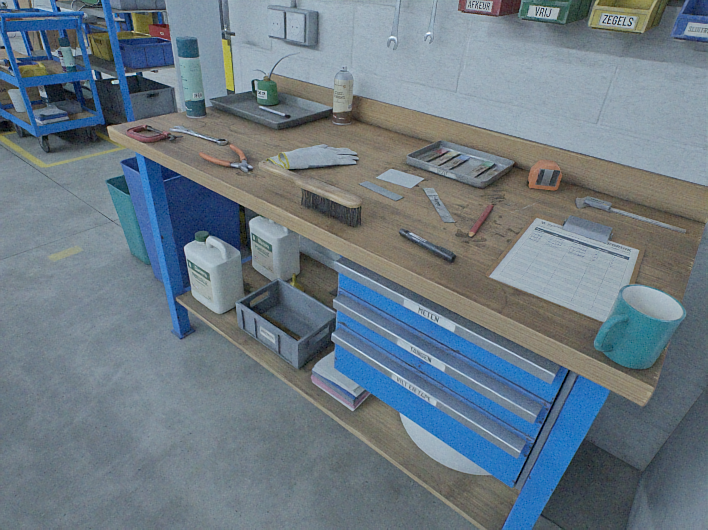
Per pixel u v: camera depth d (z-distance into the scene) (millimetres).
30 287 2025
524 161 1250
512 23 1157
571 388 756
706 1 904
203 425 1487
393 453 1218
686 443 1116
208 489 1311
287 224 982
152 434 1448
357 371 1102
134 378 1632
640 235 974
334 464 1399
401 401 1038
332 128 1471
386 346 993
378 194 1070
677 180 1042
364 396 1347
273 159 1169
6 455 1361
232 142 1307
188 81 1412
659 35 981
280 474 1362
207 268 1542
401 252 859
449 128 1353
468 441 947
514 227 971
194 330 1848
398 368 976
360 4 1410
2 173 2989
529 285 787
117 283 2086
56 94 3515
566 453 811
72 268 2162
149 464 1364
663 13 953
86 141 3563
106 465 1353
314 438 1471
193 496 1291
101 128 3836
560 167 1195
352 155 1276
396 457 1209
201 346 1784
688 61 967
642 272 850
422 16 1298
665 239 966
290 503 1291
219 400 1574
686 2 823
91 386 1591
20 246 2291
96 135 3512
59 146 3442
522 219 1005
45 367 1650
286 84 1708
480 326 795
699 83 970
